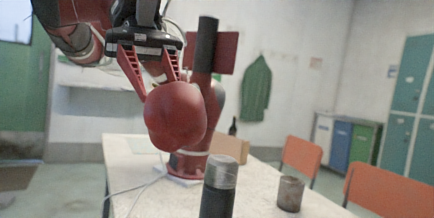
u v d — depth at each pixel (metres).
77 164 3.015
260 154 4.041
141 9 0.402
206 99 1.010
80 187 2.468
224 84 3.647
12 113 2.812
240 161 1.257
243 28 3.638
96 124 3.078
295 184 0.837
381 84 3.828
